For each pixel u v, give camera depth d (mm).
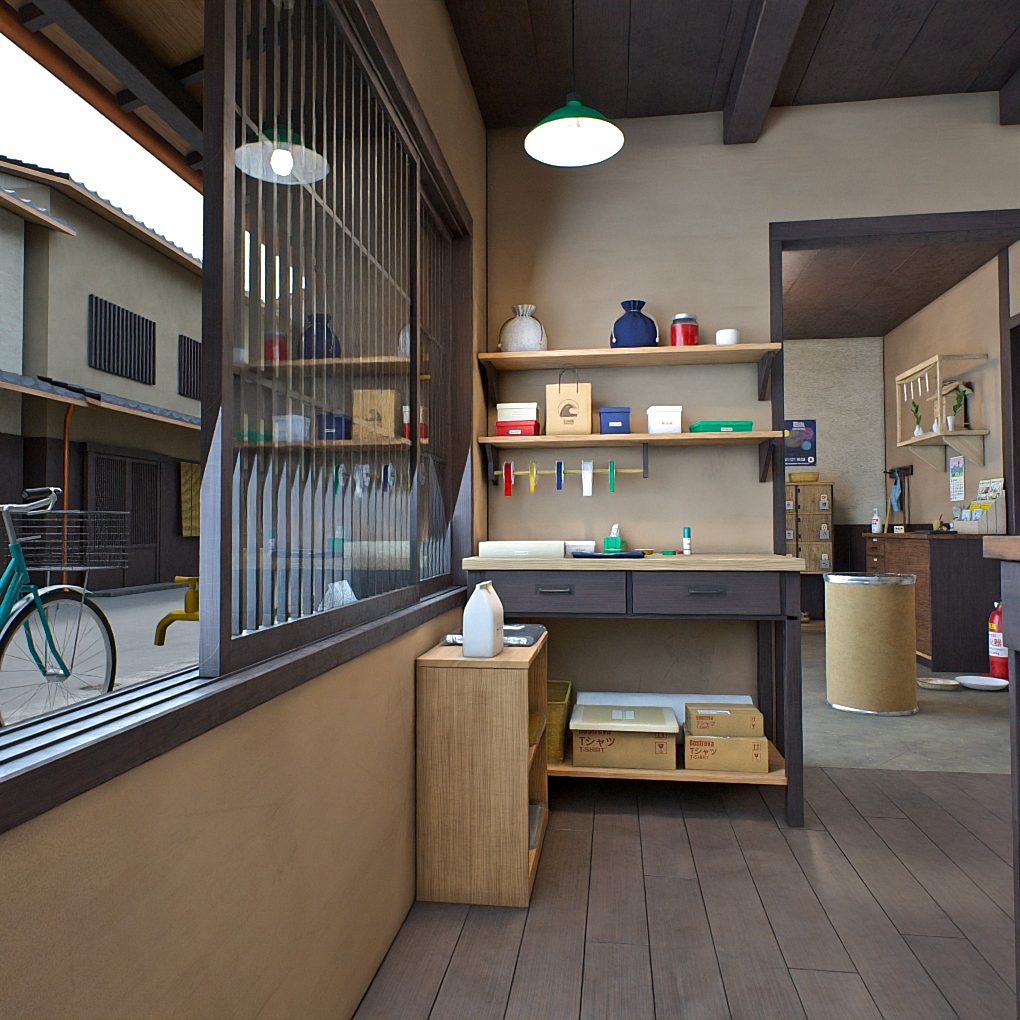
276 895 1123
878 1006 1465
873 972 1577
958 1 2326
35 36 2392
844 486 7041
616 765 2475
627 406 2949
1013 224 2775
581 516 2960
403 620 1786
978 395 5209
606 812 2470
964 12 2376
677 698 2734
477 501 2799
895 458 6754
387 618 1705
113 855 761
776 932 1734
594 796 2618
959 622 4829
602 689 2930
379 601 1716
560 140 2223
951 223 2804
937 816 2426
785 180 2893
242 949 1020
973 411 5283
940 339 5806
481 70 2664
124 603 9683
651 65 2639
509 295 3024
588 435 2732
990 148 2798
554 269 3003
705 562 2373
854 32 2467
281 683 1132
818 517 6715
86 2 2240
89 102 2721
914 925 1762
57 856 684
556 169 3013
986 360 5093
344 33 1532
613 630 2931
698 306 2924
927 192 2823
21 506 2859
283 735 1151
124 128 2895
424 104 2052
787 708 2356
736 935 1722
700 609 2382
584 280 2986
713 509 2894
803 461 7090
